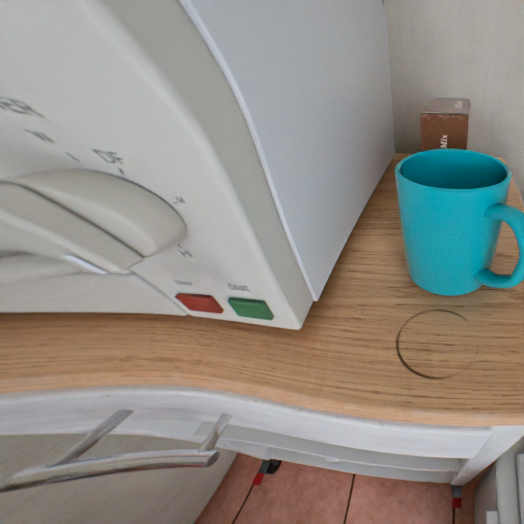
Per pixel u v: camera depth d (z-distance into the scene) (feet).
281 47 0.397
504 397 0.534
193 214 0.362
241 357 0.567
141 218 0.319
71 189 0.292
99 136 0.290
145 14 0.245
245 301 0.504
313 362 0.577
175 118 0.267
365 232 0.946
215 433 0.641
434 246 0.609
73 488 1.536
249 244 0.404
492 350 0.618
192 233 0.389
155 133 0.280
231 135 0.322
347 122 0.730
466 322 0.676
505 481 1.131
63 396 0.576
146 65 0.242
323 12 0.513
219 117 0.302
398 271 0.803
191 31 0.275
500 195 0.554
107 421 0.667
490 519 1.022
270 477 2.438
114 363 0.543
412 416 0.514
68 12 0.225
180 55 0.263
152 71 0.245
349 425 0.569
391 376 0.565
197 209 0.355
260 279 0.463
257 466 2.502
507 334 0.651
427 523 2.233
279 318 0.550
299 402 0.528
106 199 0.302
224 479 2.414
